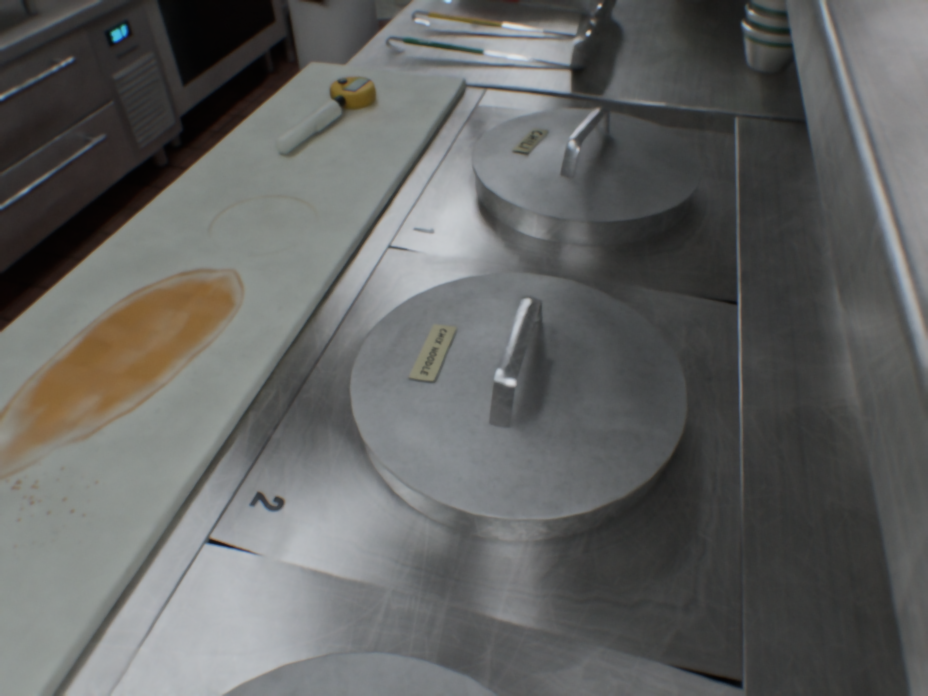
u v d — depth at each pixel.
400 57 1.055
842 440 0.507
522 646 0.398
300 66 2.805
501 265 0.666
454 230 0.710
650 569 0.433
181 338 0.571
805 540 0.447
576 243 0.687
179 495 0.462
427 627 0.406
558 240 0.690
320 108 0.845
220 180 0.760
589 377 0.500
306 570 0.433
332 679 0.352
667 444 0.463
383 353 0.529
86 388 0.530
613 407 0.482
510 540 0.447
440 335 0.534
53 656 0.381
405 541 0.448
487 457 0.452
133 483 0.466
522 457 0.451
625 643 0.399
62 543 0.433
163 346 0.564
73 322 0.587
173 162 2.649
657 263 0.667
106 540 0.434
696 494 0.473
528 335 0.483
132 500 0.456
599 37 0.968
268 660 0.393
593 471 0.445
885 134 0.317
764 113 0.906
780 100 0.934
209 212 0.712
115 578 0.415
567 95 0.959
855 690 0.379
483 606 0.416
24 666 0.378
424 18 1.183
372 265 0.667
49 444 0.491
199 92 2.676
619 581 0.427
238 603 0.418
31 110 1.937
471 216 0.729
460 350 0.521
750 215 0.727
